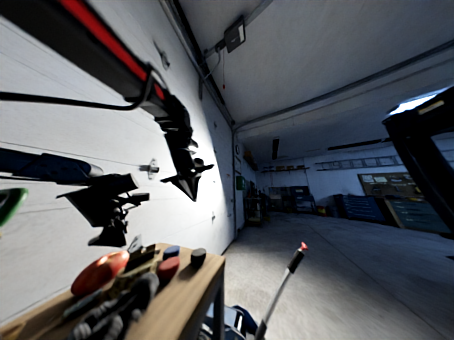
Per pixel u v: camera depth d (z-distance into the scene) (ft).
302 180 18.815
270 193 20.362
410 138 4.950
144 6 3.196
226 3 4.342
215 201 5.239
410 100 9.149
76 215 1.716
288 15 4.637
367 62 6.381
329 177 17.560
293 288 3.872
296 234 8.365
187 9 4.461
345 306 3.645
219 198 5.668
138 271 1.232
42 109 1.648
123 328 0.860
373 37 5.602
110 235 1.065
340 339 2.971
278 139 12.475
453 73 6.935
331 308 3.509
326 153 17.964
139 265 1.323
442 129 4.423
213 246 4.713
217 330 1.364
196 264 1.416
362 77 7.012
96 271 1.263
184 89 4.031
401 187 15.096
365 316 3.532
